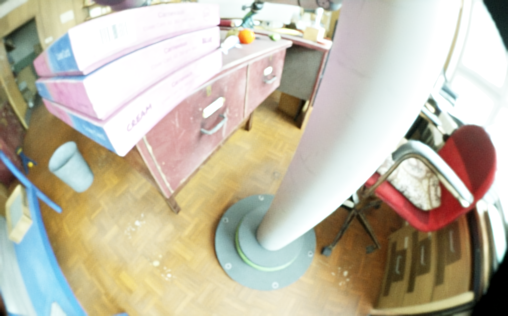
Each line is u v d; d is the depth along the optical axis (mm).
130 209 862
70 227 682
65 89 137
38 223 373
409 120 124
